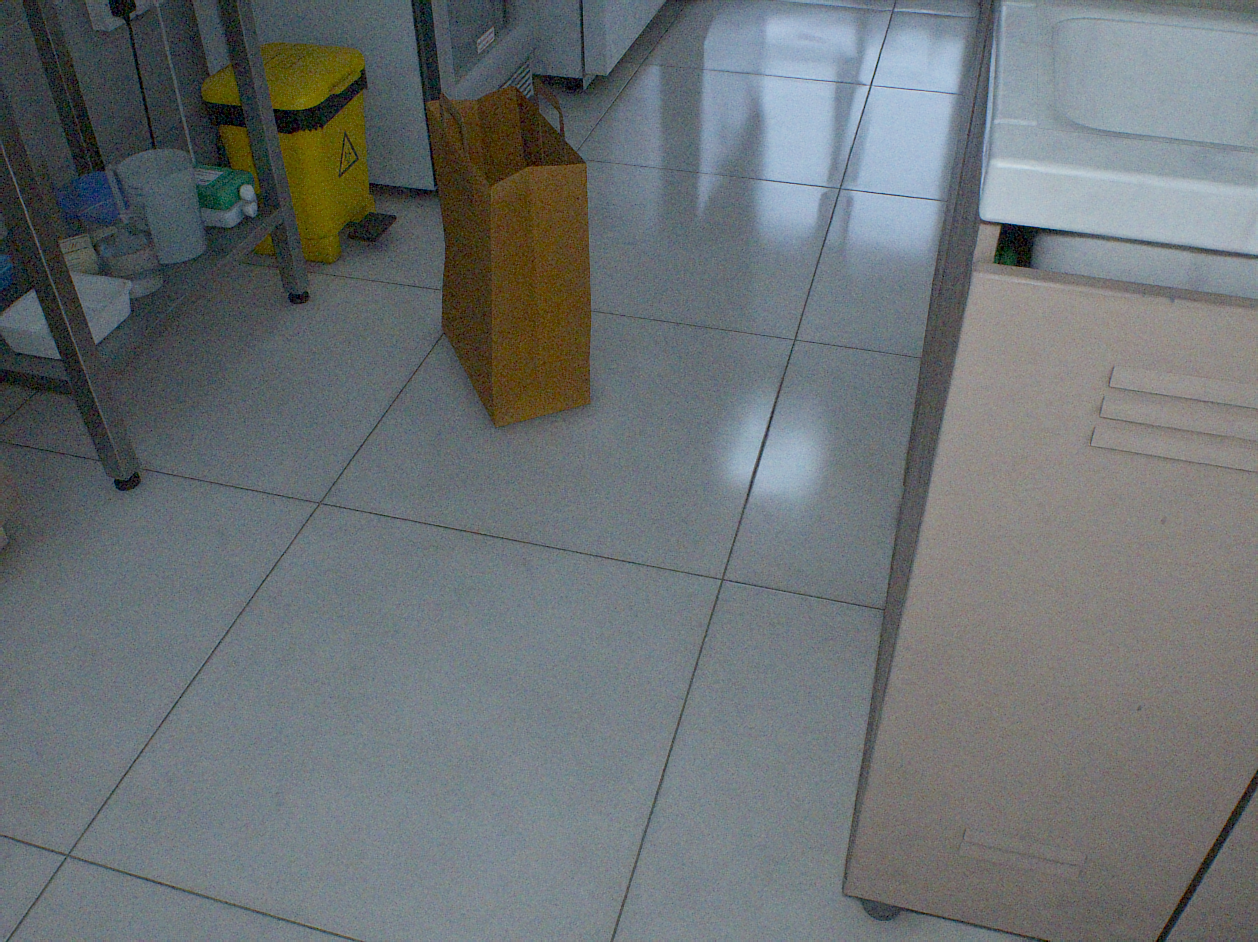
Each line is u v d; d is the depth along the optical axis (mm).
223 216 1879
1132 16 732
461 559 1571
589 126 2681
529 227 1633
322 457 1745
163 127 2315
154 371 1929
